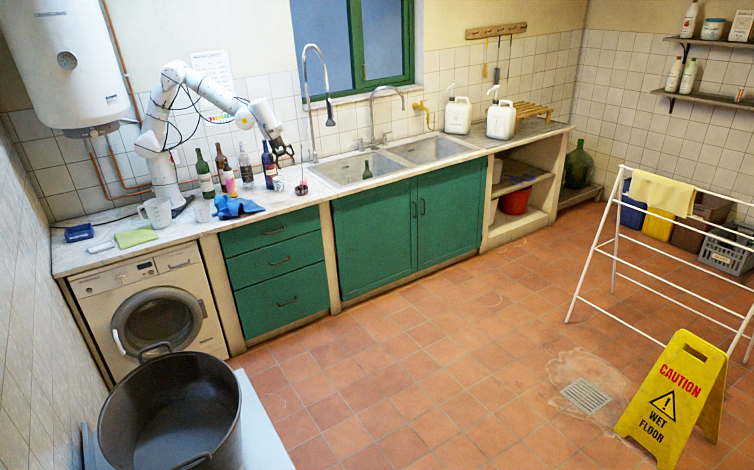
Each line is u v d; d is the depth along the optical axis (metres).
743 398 2.452
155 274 2.390
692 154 3.757
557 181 3.964
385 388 2.621
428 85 3.545
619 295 3.260
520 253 3.799
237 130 2.911
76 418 1.659
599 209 4.419
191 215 2.578
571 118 4.602
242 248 2.600
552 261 3.675
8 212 1.744
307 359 2.848
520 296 3.301
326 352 2.894
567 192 4.400
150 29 2.455
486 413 2.442
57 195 2.533
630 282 3.387
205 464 1.303
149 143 2.357
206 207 2.467
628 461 2.171
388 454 2.259
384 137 3.450
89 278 2.225
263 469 1.528
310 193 2.769
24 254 1.758
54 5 1.899
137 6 2.385
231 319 2.778
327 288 3.051
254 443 1.615
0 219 1.599
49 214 2.550
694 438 2.260
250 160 3.035
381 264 3.232
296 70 2.955
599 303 3.193
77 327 2.291
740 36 3.162
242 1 2.634
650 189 2.531
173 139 2.732
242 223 2.506
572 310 3.141
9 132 2.313
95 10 2.051
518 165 4.133
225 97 2.368
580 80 4.395
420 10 3.293
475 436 2.324
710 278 3.386
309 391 2.626
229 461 1.417
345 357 2.849
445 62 3.542
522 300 3.260
